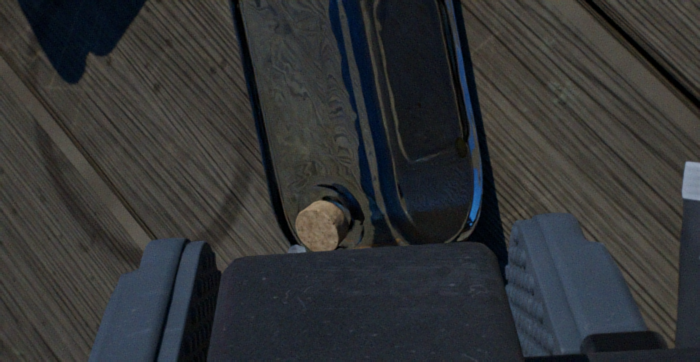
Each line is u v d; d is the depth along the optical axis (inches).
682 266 9.80
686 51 9.65
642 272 10.25
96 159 14.23
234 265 4.95
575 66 10.24
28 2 14.39
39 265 15.33
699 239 9.63
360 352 4.27
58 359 15.48
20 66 14.72
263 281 4.79
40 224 15.15
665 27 9.71
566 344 6.23
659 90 9.92
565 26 10.22
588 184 10.39
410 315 4.48
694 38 9.59
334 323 4.46
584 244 7.18
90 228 14.58
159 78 13.32
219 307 4.69
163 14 13.08
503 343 4.28
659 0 9.70
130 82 13.61
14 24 14.63
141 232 14.18
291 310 4.57
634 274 10.30
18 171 15.20
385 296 4.62
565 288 6.69
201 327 7.17
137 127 13.70
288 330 4.44
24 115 14.90
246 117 12.65
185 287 7.03
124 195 14.06
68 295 15.10
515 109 10.68
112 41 13.65
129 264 14.28
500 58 10.66
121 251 14.32
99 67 13.87
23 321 15.77
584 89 10.23
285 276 4.82
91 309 14.88
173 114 13.30
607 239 10.39
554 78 10.38
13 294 15.78
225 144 12.92
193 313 6.89
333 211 9.79
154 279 7.09
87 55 13.96
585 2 10.40
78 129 14.32
